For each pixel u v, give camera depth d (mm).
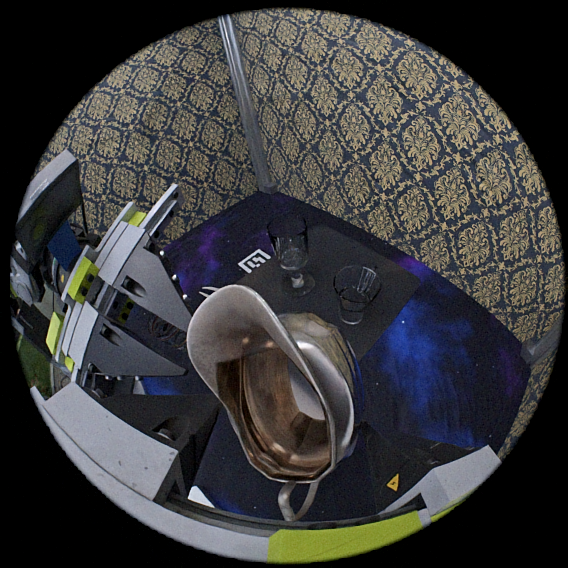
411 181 395
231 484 260
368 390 345
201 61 374
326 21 169
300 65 349
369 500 207
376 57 213
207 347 86
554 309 159
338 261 543
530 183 137
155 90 366
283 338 70
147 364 106
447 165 298
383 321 421
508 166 170
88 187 413
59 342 89
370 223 578
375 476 68
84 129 271
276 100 508
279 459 104
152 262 121
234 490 251
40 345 179
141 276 117
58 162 56
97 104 243
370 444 88
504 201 224
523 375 233
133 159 482
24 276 88
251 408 123
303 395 154
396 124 326
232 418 94
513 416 186
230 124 622
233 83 507
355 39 192
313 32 222
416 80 203
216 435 326
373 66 240
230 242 669
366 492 221
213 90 493
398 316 426
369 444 89
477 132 187
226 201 804
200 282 579
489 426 211
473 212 307
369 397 337
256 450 103
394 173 418
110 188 478
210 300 85
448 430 252
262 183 817
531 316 241
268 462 96
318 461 106
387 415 309
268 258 594
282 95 477
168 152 551
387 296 456
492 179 224
